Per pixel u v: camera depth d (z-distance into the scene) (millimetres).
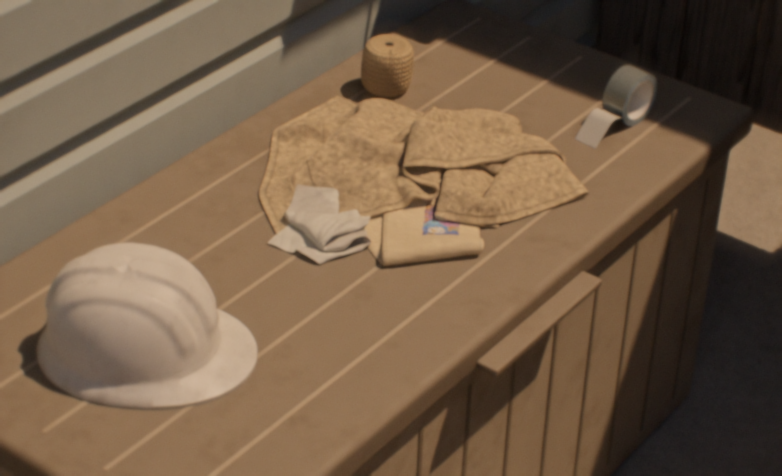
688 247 2532
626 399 2563
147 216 2212
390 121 2373
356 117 2339
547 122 2435
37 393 1922
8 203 2138
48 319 1926
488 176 2285
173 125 2347
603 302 2344
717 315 2997
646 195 2291
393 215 2213
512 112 2455
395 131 2357
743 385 2843
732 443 2724
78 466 1827
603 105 2416
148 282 1900
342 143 2277
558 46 2619
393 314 2060
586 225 2227
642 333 2512
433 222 2205
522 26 2668
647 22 3176
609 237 2224
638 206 2273
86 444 1855
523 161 2285
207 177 2291
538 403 2292
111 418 1891
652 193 2298
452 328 2041
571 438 2440
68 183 2216
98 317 1881
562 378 2327
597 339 2377
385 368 1976
